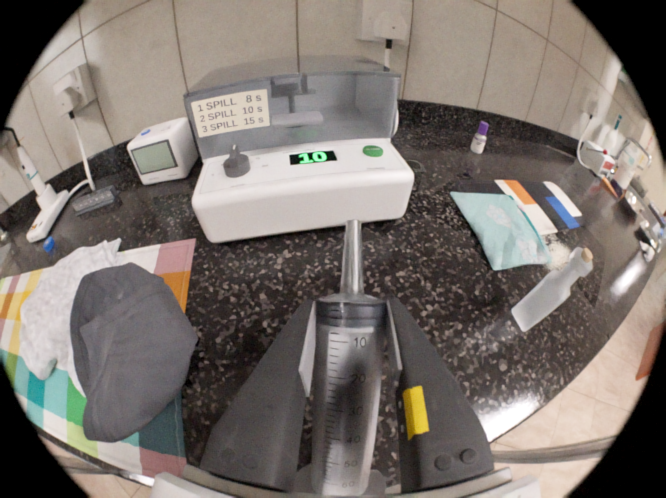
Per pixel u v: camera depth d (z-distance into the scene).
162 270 0.238
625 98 0.324
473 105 0.443
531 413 0.137
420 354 0.077
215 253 0.255
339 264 0.248
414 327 0.090
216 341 0.194
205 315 0.209
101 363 0.150
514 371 0.168
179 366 0.162
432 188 0.331
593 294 0.208
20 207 0.307
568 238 0.277
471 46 0.330
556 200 0.337
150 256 0.250
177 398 0.156
